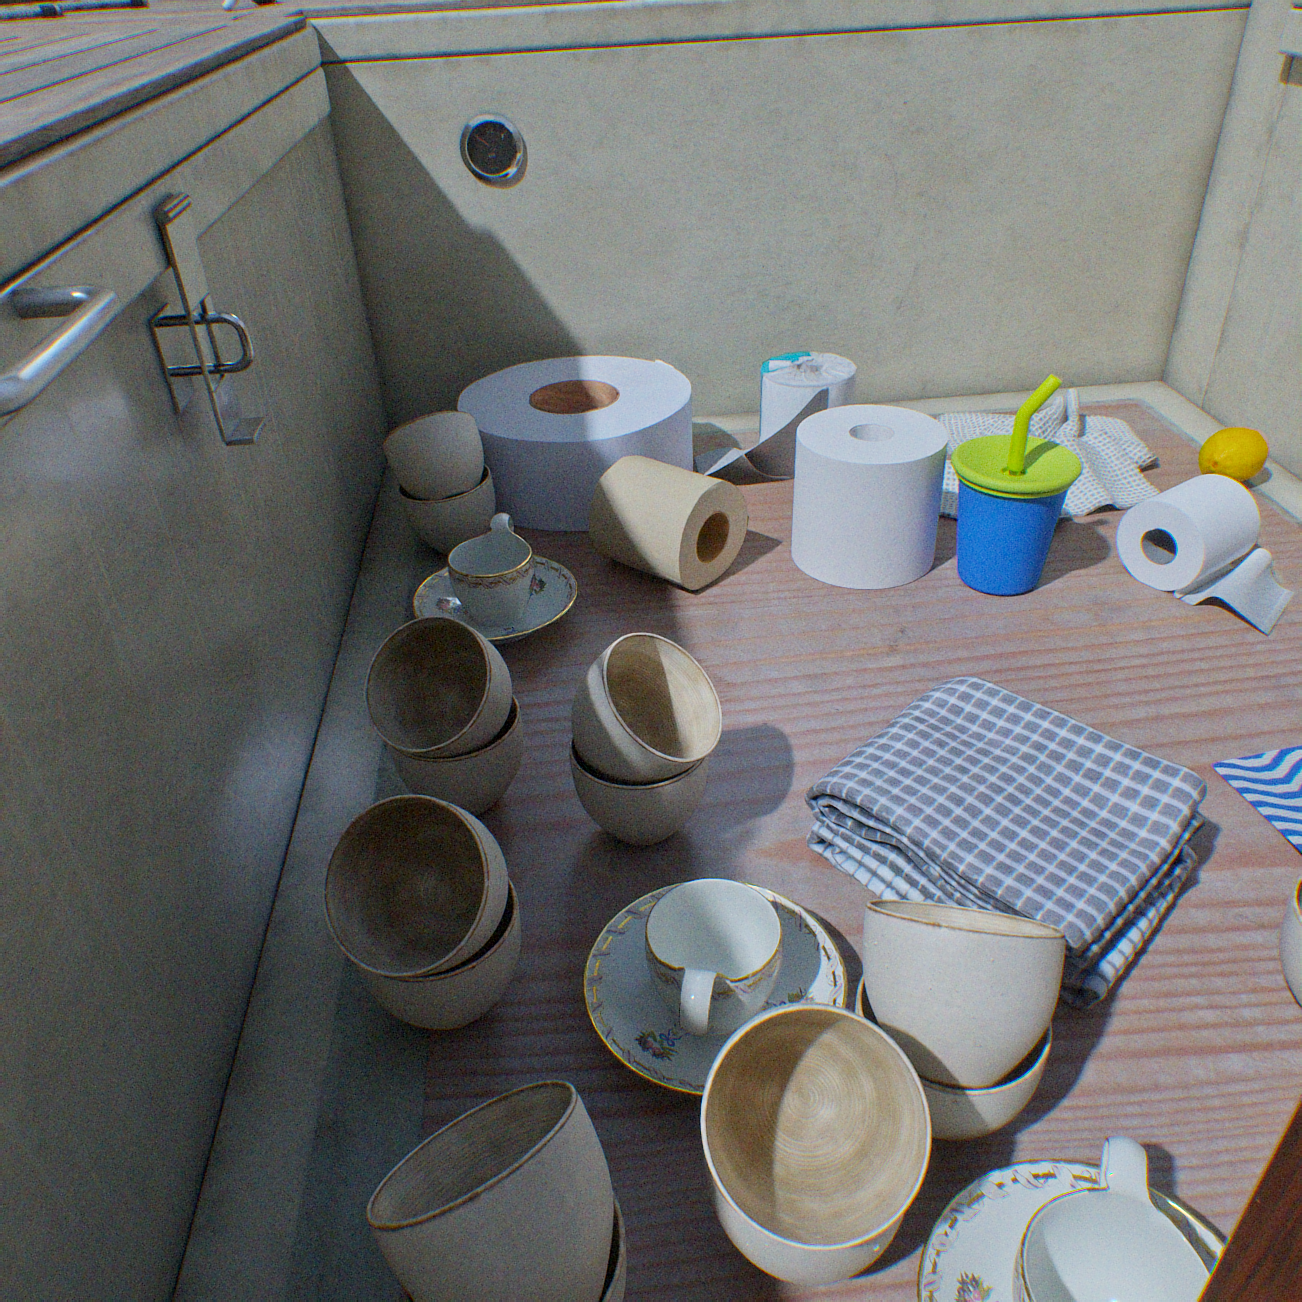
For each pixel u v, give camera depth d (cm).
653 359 119.3
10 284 36.6
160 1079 46.5
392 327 114.6
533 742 75.2
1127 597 87.2
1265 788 67.6
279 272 78.7
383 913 54.2
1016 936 42.7
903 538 87.6
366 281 111.8
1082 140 110.5
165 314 54.6
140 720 47.7
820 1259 40.0
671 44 102.3
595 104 104.5
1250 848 63.9
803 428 89.9
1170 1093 51.1
